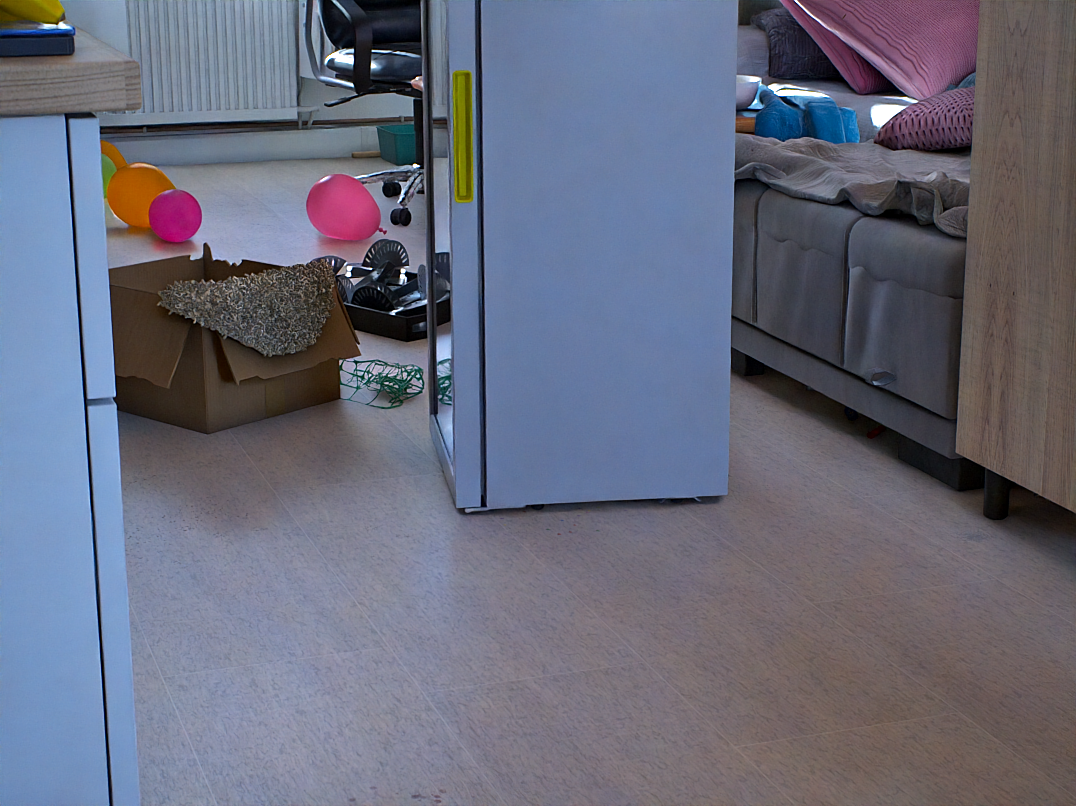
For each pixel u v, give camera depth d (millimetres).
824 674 2600
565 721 2458
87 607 1271
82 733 1290
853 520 3218
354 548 3091
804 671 2610
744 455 3579
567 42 3065
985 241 3094
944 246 3285
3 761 1277
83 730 1290
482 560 3035
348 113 7389
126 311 3775
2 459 1230
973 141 3101
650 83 3100
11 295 1207
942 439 3328
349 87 5920
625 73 3091
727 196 3165
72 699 1283
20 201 1196
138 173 5836
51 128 1191
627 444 3247
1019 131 2978
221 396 3734
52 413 1233
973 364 3159
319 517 3241
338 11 6140
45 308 1216
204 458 3571
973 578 2952
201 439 3692
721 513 3255
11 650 1261
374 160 7292
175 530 3179
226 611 2829
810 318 3725
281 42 7109
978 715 2473
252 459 3564
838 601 2860
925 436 3380
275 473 3480
